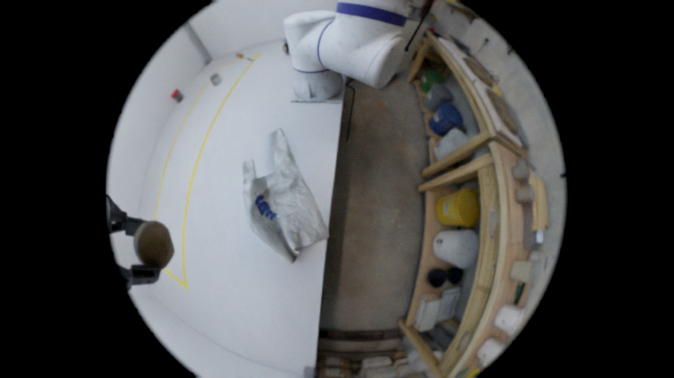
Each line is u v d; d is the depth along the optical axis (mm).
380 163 1188
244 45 585
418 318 748
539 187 267
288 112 441
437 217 951
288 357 274
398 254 1040
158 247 72
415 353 598
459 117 919
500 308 225
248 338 283
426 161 1204
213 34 375
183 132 440
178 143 428
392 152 1212
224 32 403
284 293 330
